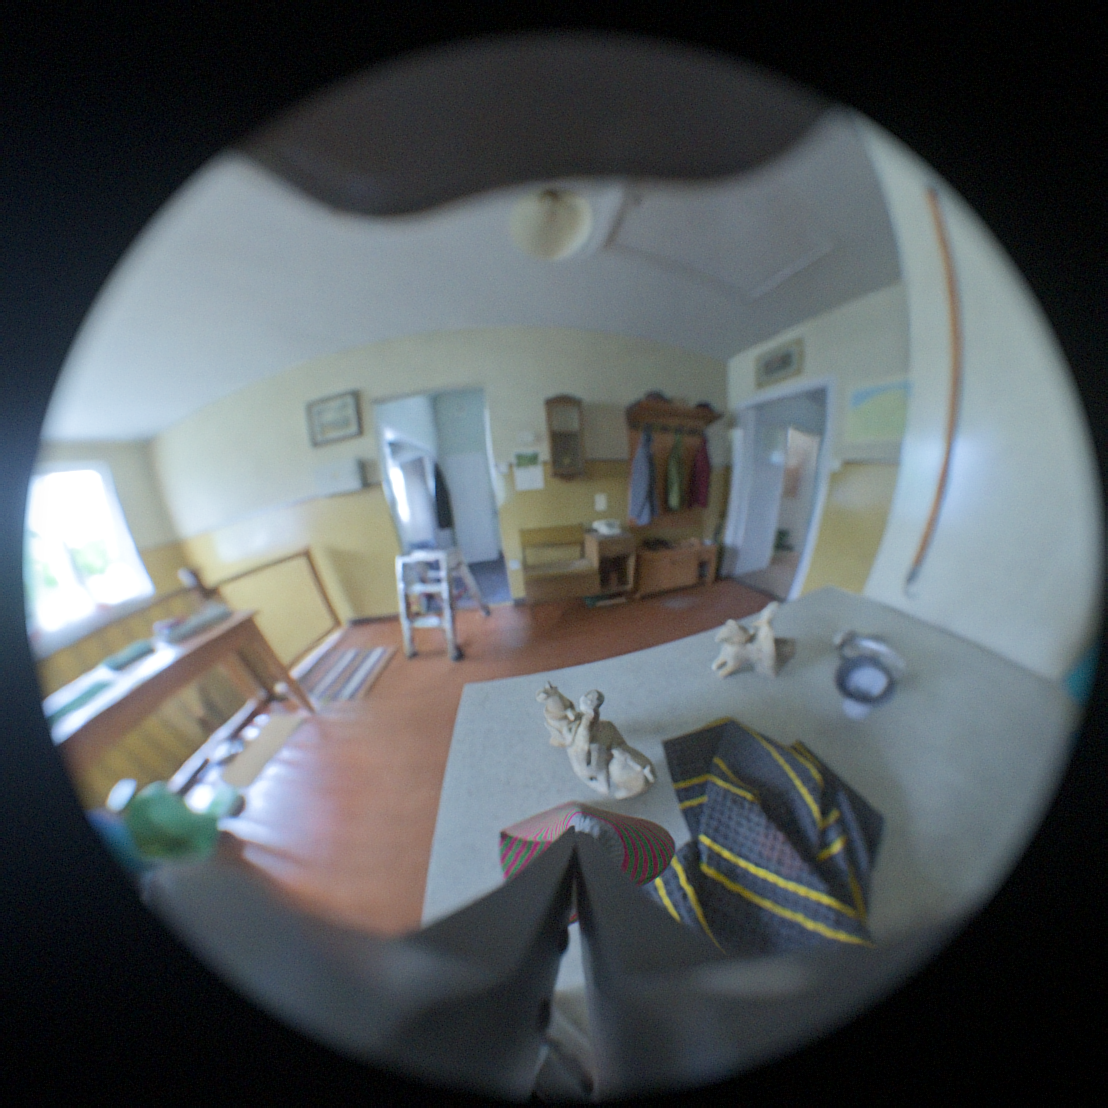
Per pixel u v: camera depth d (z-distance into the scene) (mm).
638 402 1522
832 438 1068
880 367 625
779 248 485
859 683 194
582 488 1925
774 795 133
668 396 1764
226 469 1046
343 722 873
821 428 2255
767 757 161
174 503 887
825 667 278
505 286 937
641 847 55
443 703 1080
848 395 872
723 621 1618
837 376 891
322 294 594
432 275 749
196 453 870
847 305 618
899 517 356
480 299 1011
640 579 1994
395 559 1774
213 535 1158
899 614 335
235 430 976
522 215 377
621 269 840
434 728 926
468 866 122
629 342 1527
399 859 401
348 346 1066
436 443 2964
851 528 1078
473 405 3042
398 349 1201
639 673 357
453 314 1096
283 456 1213
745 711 251
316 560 1580
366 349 1131
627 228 578
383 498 1581
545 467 1798
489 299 1025
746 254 586
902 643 257
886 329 496
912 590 335
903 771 99
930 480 261
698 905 74
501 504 1828
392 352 1198
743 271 697
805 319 889
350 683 1141
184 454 813
